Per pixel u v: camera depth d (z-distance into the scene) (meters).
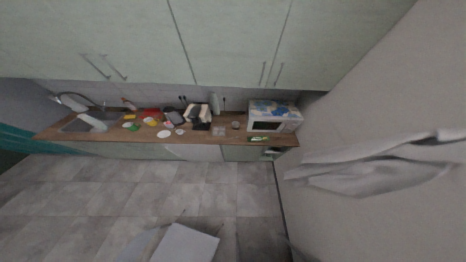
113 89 1.090
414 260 0.375
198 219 1.306
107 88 1.080
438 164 0.301
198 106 1.004
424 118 0.369
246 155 1.428
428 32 0.370
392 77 0.451
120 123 1.147
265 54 0.551
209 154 1.371
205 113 0.958
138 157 1.577
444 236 0.324
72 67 0.621
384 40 0.482
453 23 0.327
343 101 0.655
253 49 0.532
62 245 1.123
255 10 0.417
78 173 1.584
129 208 1.345
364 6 0.405
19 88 0.954
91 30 0.475
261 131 1.126
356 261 0.546
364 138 0.538
